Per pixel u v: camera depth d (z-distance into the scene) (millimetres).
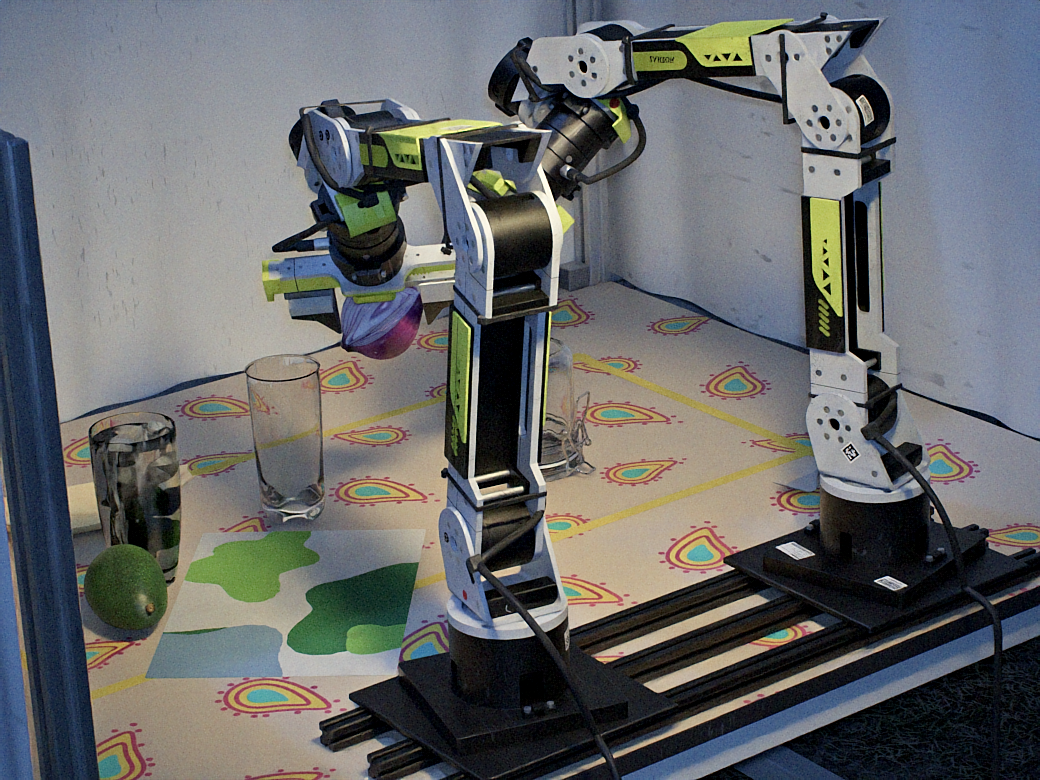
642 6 2960
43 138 2661
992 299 2622
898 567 2243
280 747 2078
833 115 2137
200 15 2742
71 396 2761
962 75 2579
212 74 2769
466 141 1885
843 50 2182
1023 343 2588
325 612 2302
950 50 2582
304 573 2381
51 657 1708
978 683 3640
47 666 1708
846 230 2231
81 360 2763
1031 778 3390
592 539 2425
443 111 2953
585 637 2193
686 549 2395
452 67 2948
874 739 3504
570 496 2521
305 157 2169
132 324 2788
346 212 2132
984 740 3489
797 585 2253
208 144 2789
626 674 2136
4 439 1669
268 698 2157
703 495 2509
